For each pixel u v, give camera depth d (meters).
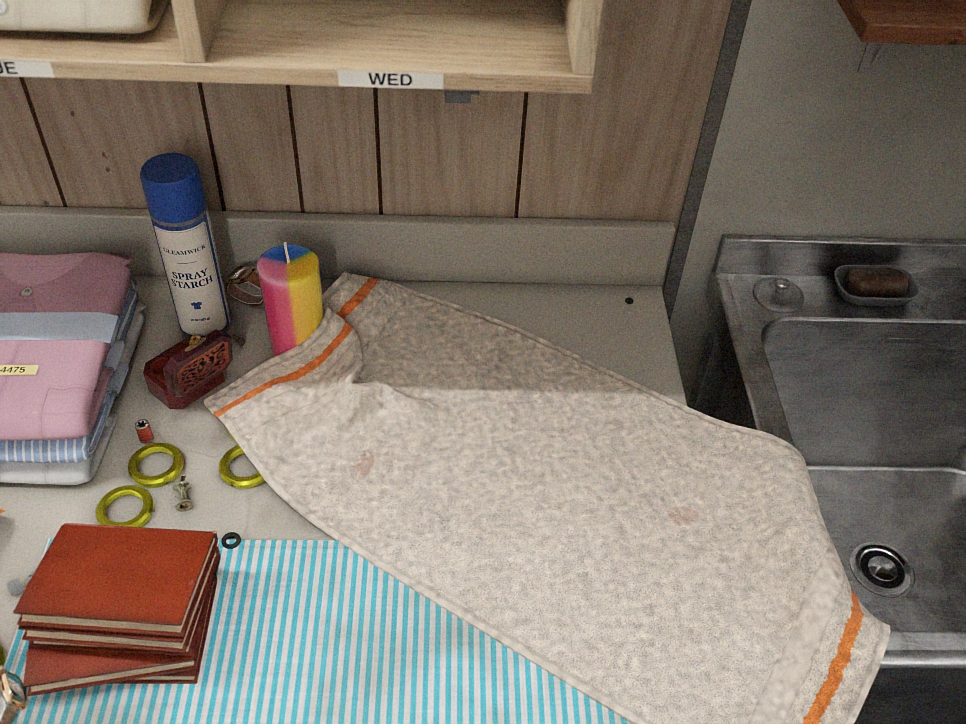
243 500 1.040
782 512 1.033
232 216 1.222
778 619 0.965
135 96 1.115
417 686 0.899
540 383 1.174
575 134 1.165
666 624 0.955
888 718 1.020
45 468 1.027
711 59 1.095
